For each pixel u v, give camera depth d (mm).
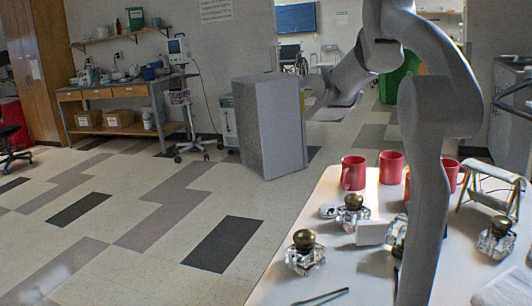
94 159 4026
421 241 374
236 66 3722
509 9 2503
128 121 4305
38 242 2321
